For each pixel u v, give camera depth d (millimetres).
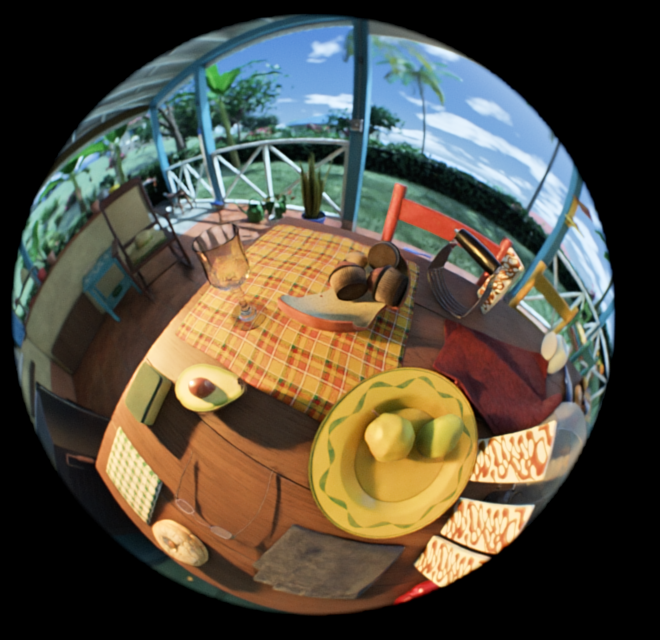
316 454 179
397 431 159
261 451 195
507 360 245
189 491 141
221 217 2134
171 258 1663
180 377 212
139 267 985
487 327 298
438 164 2882
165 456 167
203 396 197
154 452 165
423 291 352
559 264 1824
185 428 201
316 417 224
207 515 121
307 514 143
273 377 255
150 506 91
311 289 349
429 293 349
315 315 291
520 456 68
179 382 207
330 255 408
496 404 190
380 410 215
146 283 1388
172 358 265
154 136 1274
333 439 190
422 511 115
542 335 271
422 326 303
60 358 543
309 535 115
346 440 190
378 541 103
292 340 290
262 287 353
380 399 218
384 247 300
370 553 82
